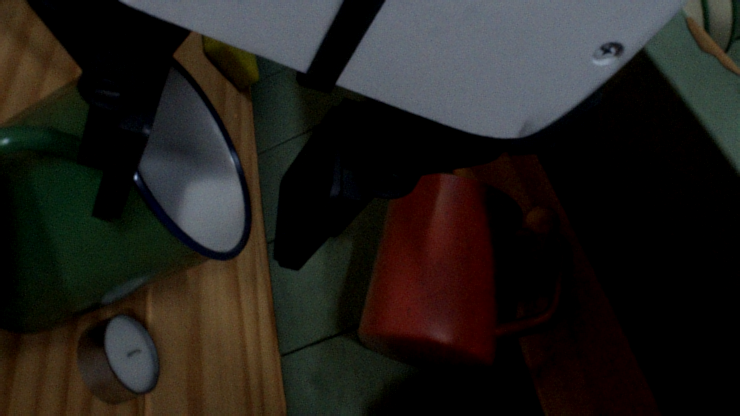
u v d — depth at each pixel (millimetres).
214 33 99
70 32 112
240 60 566
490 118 116
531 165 430
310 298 458
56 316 215
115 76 114
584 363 340
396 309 320
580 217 410
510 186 427
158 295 331
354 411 394
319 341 437
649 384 320
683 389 324
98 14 109
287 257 165
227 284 414
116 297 218
